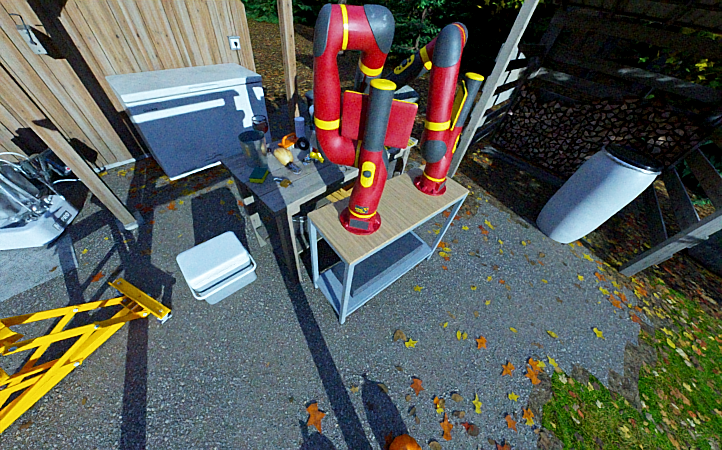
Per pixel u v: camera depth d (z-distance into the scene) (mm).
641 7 2356
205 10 2140
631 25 2518
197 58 2312
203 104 2045
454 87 828
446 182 1447
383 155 904
